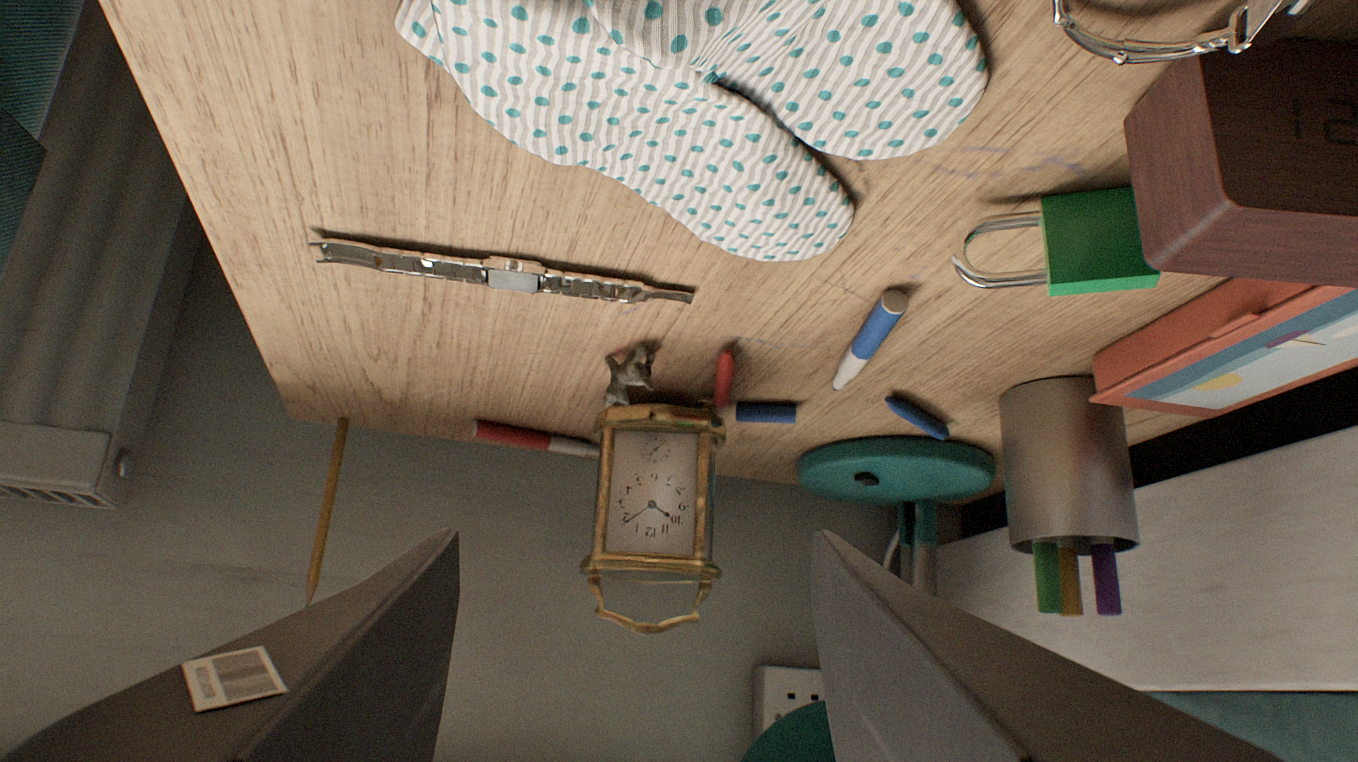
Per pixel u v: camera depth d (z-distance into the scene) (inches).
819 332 18.62
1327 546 17.67
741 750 30.33
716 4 8.42
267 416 29.88
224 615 27.51
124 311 26.10
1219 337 15.30
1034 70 10.86
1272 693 19.43
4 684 25.41
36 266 25.83
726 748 30.22
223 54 11.45
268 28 10.95
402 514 29.99
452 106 12.21
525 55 10.12
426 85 11.81
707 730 30.26
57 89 27.87
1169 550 21.47
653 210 14.47
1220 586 19.92
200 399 29.48
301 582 28.43
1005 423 20.92
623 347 20.03
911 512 28.52
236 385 29.95
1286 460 18.81
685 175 13.12
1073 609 19.79
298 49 11.28
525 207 14.61
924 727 3.61
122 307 26.07
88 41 28.77
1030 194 13.38
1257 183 9.34
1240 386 17.20
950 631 3.82
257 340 21.01
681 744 29.88
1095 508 18.86
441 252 16.26
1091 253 12.69
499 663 29.21
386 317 19.23
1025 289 16.26
